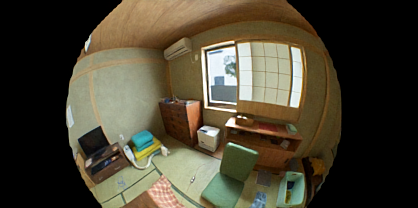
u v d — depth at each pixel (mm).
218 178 882
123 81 1035
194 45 1289
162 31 839
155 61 1519
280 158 754
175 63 1721
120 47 697
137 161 1136
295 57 487
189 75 1622
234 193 637
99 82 581
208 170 1110
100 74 553
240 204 521
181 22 726
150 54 1361
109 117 877
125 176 730
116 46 591
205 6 435
